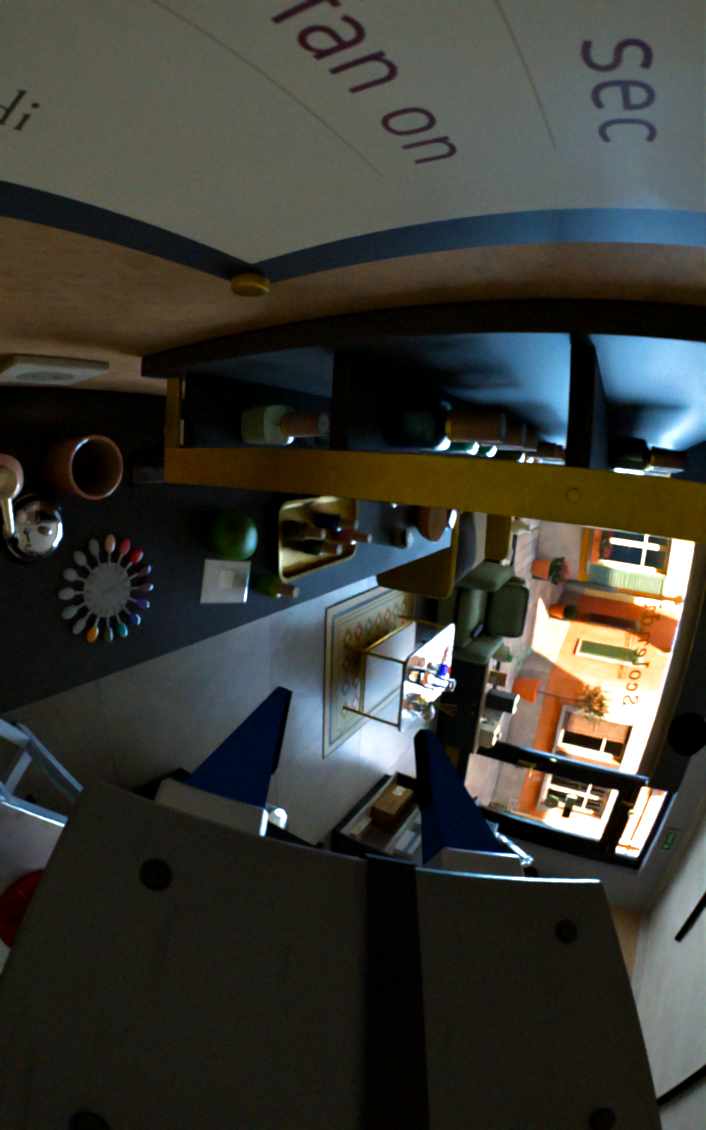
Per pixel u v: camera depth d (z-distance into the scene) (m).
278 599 0.814
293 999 0.057
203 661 1.796
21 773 1.007
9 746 1.089
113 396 0.482
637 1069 0.050
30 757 1.035
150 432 0.538
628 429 0.478
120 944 0.054
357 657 2.914
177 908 0.064
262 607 0.780
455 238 0.100
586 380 0.186
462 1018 0.061
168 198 0.076
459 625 3.530
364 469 0.248
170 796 0.099
